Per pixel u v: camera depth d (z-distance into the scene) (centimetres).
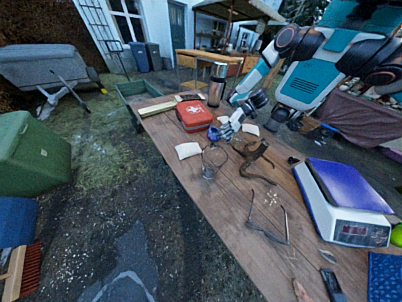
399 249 28.9
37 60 129.6
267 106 273.5
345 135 185.4
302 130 209.8
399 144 139.6
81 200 90.2
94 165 114.3
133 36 317.4
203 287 65.2
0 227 56.8
